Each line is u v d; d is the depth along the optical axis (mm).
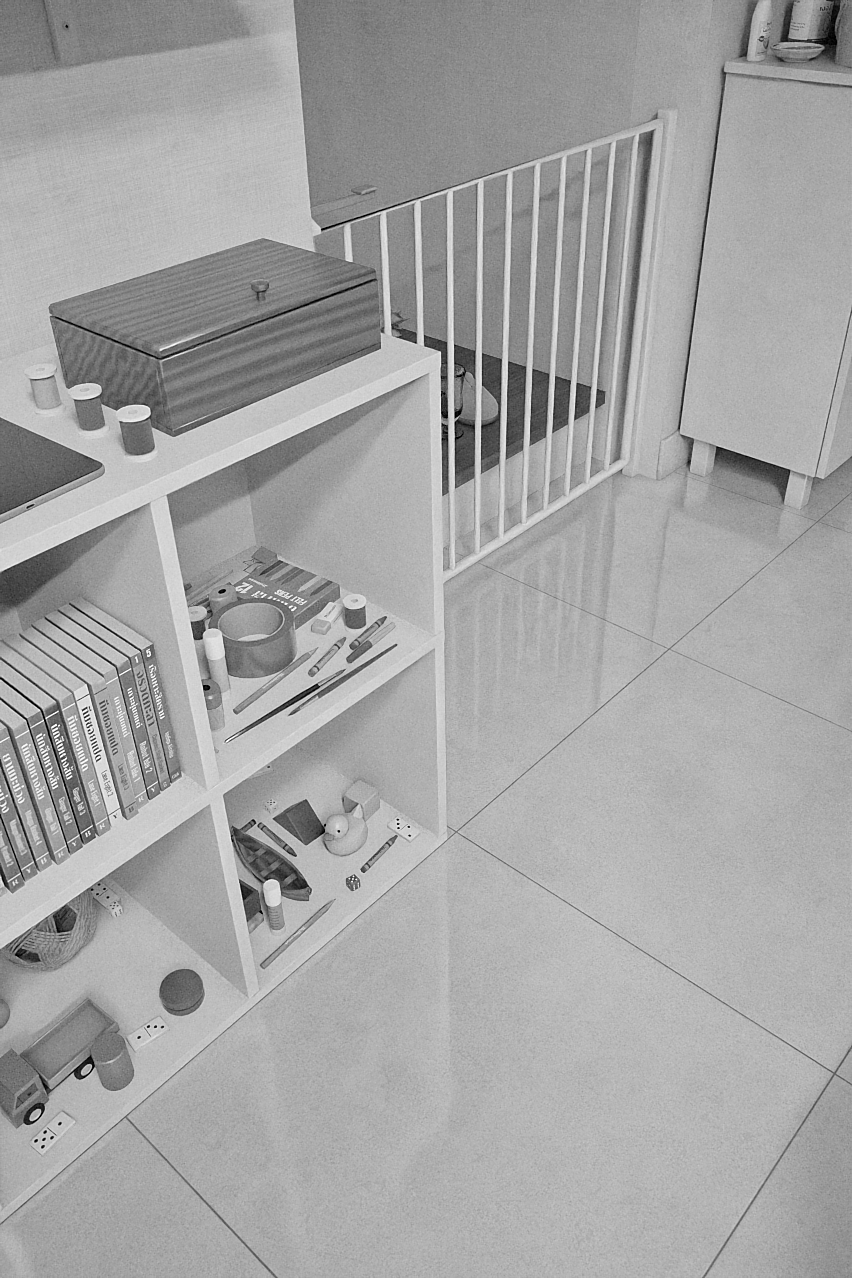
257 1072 1309
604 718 1820
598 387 2479
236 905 1271
